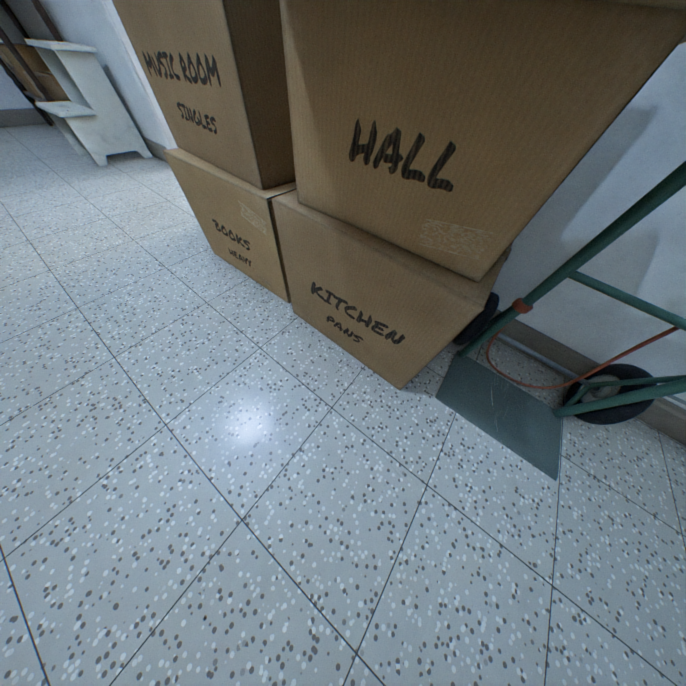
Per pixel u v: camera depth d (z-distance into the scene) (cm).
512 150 18.9
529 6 13.6
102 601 30.7
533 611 35.1
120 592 31.5
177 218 97.0
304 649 30.4
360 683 29.1
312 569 35.7
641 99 30.4
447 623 33.4
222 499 39.9
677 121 29.8
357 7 18.0
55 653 27.5
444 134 20.8
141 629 29.7
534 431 54.1
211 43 29.8
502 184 20.9
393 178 26.4
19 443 40.9
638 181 35.4
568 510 44.7
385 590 35.0
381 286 35.9
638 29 12.1
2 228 80.4
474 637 32.8
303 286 53.6
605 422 48.1
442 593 35.5
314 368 58.8
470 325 56.0
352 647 31.0
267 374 56.2
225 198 51.9
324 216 36.4
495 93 17.2
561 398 61.5
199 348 58.5
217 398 51.1
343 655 30.5
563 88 15.1
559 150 17.3
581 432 55.8
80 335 56.7
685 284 39.4
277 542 37.2
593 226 42.4
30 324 56.9
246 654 29.5
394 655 30.9
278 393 53.5
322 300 52.0
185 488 40.2
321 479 43.7
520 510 43.9
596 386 51.6
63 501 36.8
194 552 35.2
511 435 52.9
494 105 17.6
